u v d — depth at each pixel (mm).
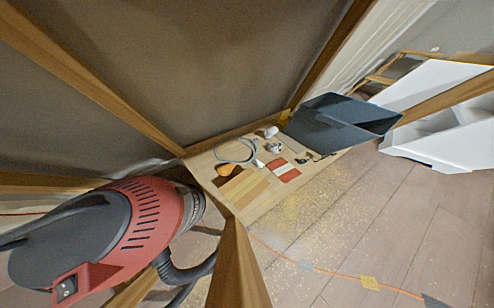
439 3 651
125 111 232
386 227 496
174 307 330
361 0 326
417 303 367
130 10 174
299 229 486
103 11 164
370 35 577
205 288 380
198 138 568
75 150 311
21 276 140
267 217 513
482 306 365
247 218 361
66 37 167
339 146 422
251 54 334
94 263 153
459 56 844
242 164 487
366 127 480
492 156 524
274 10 270
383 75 1185
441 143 581
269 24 290
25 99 195
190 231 476
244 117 623
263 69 405
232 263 120
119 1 164
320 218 514
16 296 363
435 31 873
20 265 143
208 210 527
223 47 282
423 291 383
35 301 357
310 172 468
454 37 840
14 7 109
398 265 422
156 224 210
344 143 400
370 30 541
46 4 142
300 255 435
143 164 519
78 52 182
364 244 458
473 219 521
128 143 380
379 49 773
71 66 151
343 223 503
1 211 375
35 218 479
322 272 407
